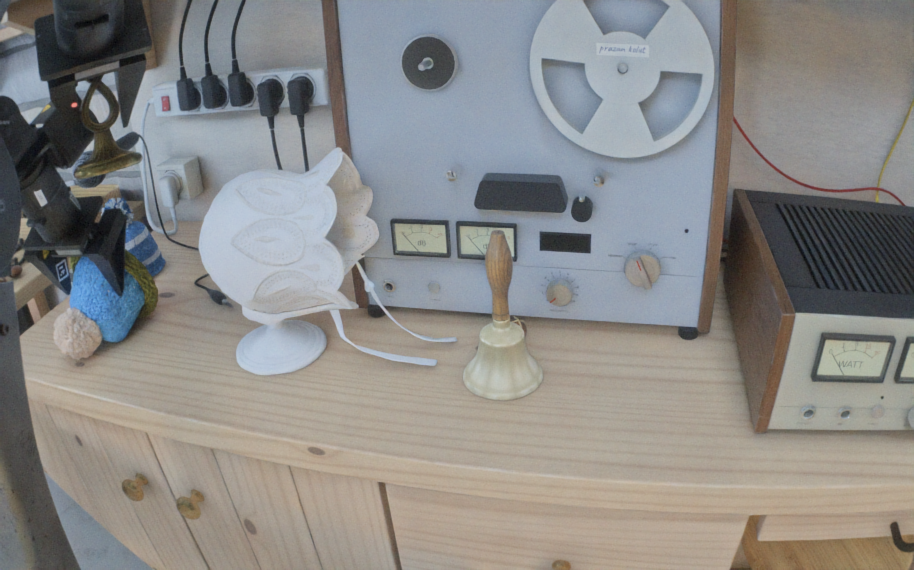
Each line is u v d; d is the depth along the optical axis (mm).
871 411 517
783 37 774
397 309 813
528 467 557
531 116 651
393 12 631
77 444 751
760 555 775
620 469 545
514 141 668
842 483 489
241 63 975
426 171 706
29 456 246
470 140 678
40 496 247
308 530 691
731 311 735
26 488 236
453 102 663
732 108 591
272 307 669
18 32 867
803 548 769
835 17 738
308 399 658
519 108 650
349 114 694
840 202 710
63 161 634
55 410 730
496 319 641
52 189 601
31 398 714
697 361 677
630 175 655
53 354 743
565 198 667
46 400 702
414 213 732
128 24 461
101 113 1094
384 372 696
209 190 1101
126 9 466
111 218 681
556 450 574
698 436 572
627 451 565
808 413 536
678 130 602
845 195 849
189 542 782
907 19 702
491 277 618
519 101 647
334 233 731
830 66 772
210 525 743
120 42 452
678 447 562
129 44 455
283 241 616
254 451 624
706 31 568
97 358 734
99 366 718
